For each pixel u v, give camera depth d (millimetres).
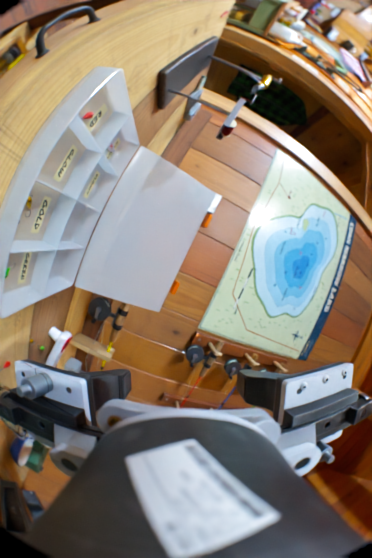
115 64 106
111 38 66
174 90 260
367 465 555
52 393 53
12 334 167
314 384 61
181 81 252
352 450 771
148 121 298
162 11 59
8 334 157
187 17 90
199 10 81
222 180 606
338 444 893
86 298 445
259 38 534
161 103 268
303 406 57
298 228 673
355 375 852
